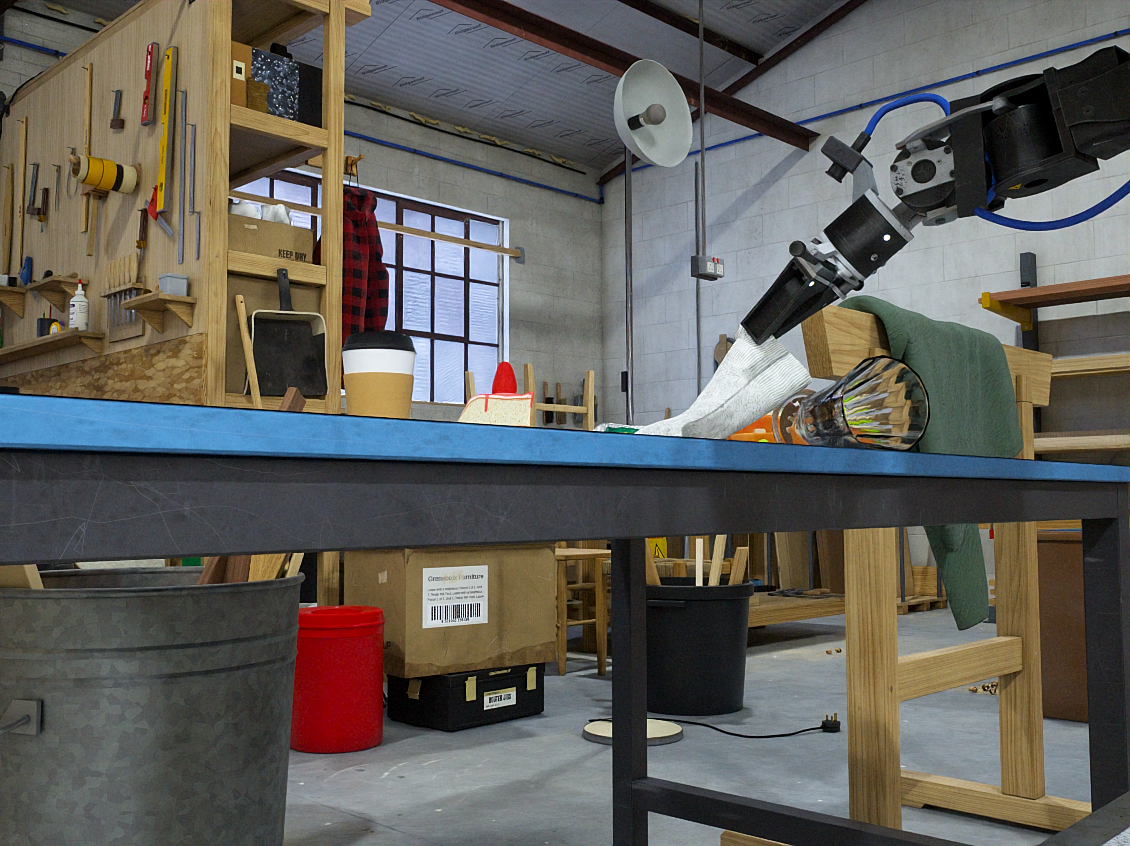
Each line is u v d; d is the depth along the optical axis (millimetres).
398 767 2785
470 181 8068
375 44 6932
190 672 1374
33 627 1330
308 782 2639
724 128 8209
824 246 922
